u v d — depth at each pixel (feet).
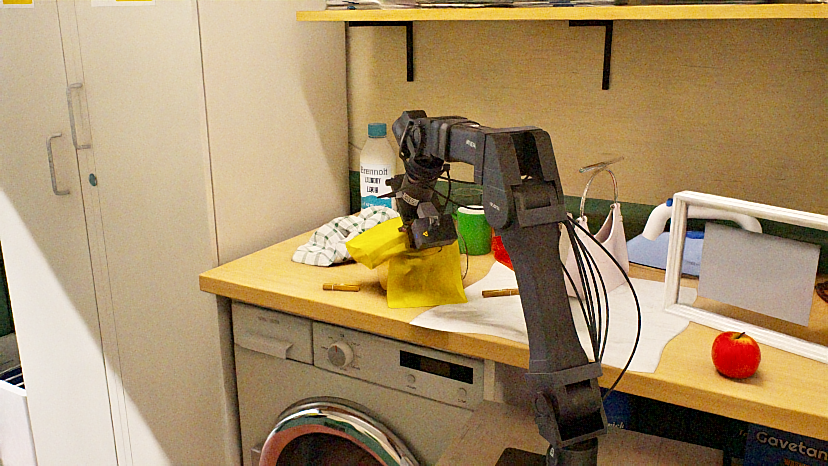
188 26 4.758
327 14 5.164
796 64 4.656
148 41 4.974
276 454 5.011
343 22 6.138
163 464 6.069
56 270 6.172
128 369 5.996
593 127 5.408
